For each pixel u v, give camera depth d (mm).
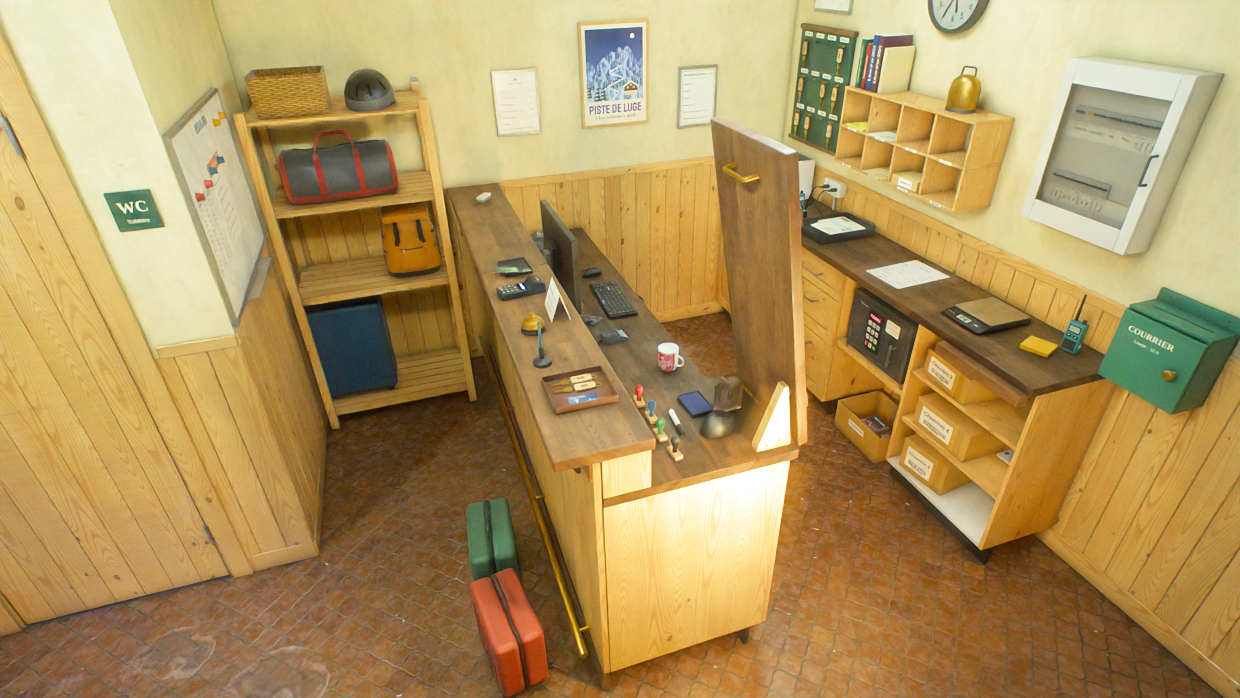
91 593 2584
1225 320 2016
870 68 3042
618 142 3807
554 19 3376
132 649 2472
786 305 1747
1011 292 2740
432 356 4024
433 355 4034
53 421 2215
